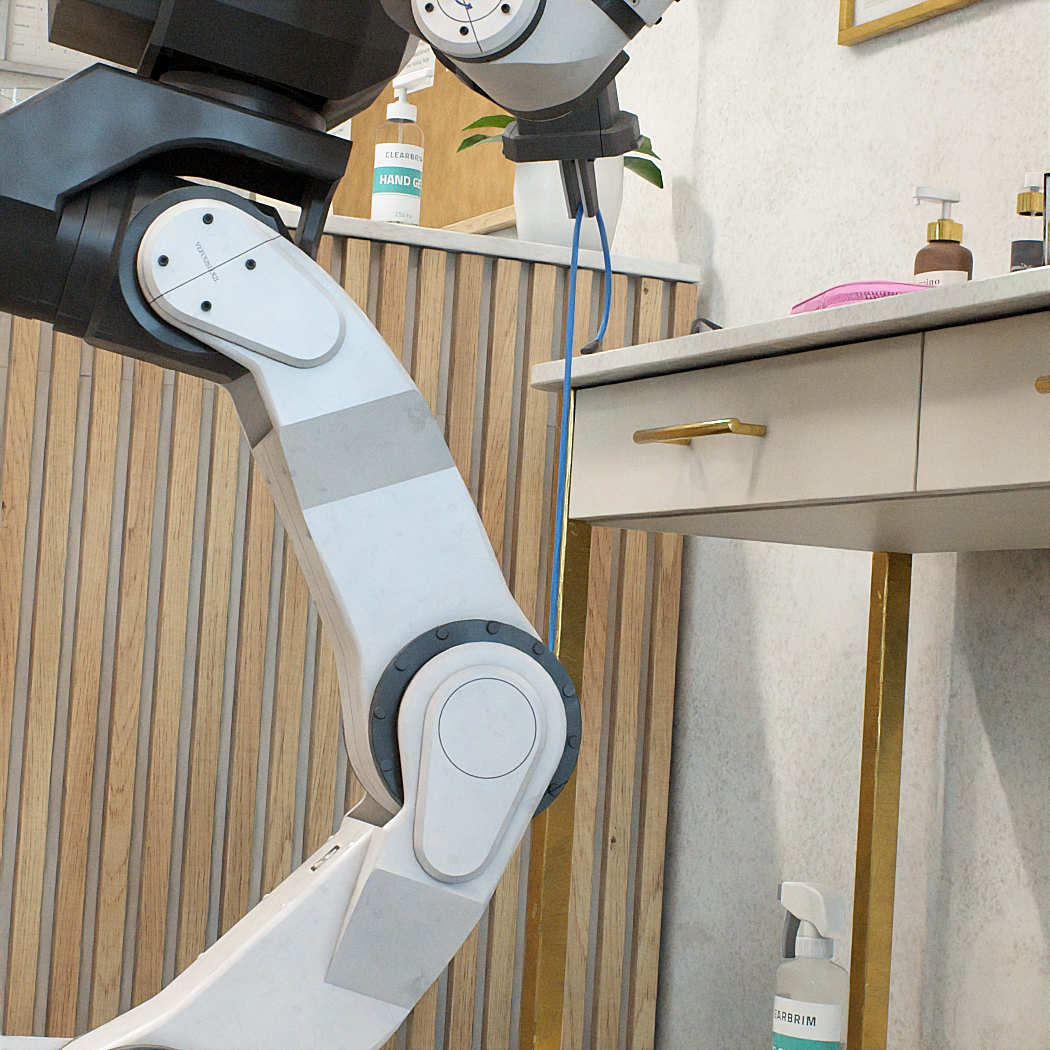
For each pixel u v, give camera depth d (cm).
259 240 187.4
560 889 264.9
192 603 306.8
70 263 188.3
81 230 188.1
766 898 310.7
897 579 281.2
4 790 295.7
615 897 324.7
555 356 325.8
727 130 333.4
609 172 331.1
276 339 187.3
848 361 222.9
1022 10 280.3
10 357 298.3
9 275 188.4
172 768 303.4
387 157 325.1
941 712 282.9
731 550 324.2
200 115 189.2
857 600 298.9
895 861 280.1
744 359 238.9
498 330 320.9
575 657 266.3
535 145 252.8
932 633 285.6
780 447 231.4
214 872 306.8
